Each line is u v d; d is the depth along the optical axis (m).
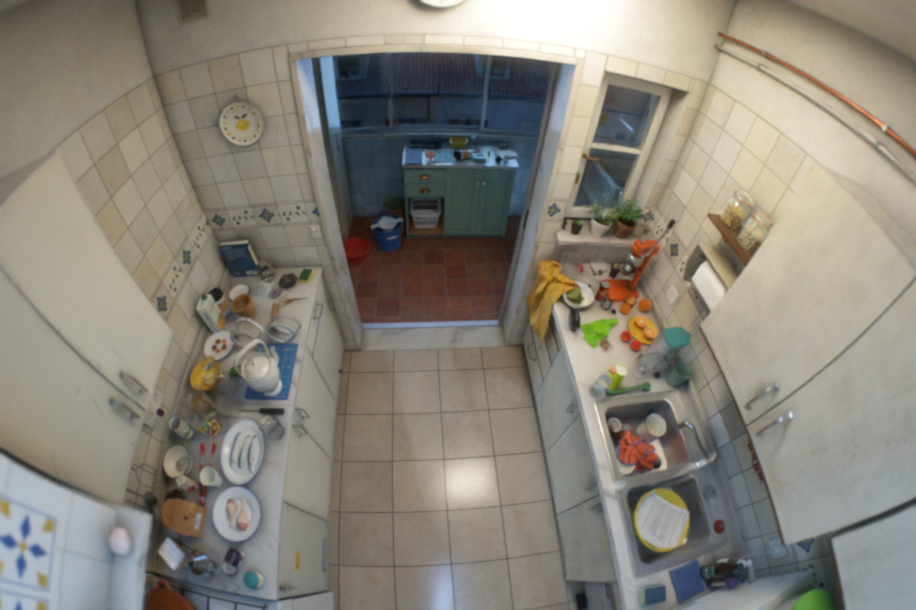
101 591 0.307
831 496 0.519
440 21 1.073
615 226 1.921
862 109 0.536
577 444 1.650
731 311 0.965
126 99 0.853
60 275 0.485
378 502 1.973
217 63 1.029
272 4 0.914
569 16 1.067
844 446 0.515
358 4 0.984
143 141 1.016
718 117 1.234
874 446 0.428
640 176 1.783
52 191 0.433
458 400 2.464
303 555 1.303
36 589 0.169
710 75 1.213
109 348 0.653
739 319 0.930
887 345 0.428
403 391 2.477
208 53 0.990
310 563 1.362
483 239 3.591
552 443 2.012
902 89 0.384
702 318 1.496
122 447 0.651
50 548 0.237
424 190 3.043
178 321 1.365
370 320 2.852
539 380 2.278
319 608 1.293
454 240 3.550
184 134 1.221
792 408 0.703
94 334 0.600
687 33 1.075
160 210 1.200
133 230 1.035
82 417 0.526
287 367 1.530
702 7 0.970
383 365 2.598
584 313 1.864
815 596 0.476
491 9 1.047
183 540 0.970
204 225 1.575
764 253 0.815
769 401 0.790
